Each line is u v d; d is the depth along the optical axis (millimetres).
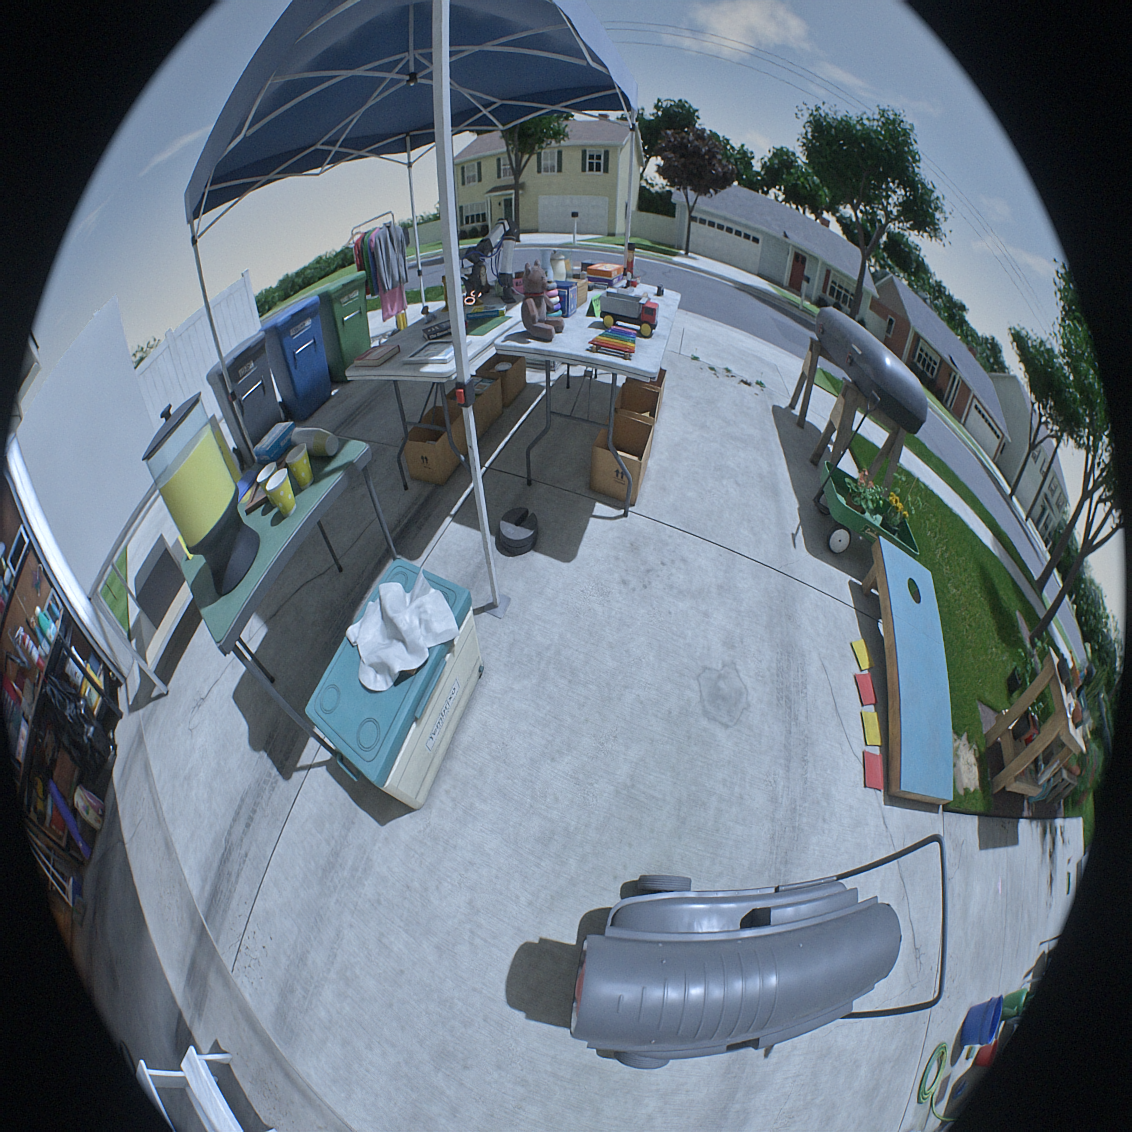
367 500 1934
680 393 2776
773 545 1747
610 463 1786
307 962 639
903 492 2256
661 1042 381
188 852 657
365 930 767
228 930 566
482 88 1401
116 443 483
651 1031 385
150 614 974
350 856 899
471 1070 555
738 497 1972
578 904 886
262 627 1393
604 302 1368
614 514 1837
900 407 1306
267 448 891
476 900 881
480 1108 474
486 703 1260
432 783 1077
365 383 3097
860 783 982
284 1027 446
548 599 1527
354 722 811
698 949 496
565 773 1124
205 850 707
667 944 525
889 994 413
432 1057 561
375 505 1064
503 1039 631
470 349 1280
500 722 1221
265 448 894
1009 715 602
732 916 637
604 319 1413
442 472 1938
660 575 1608
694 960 468
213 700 1116
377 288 2963
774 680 1292
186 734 969
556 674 1332
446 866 933
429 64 875
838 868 818
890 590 1244
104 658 735
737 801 1037
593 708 1256
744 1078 467
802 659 1341
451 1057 573
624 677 1324
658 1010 401
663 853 965
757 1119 341
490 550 1297
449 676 1050
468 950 788
